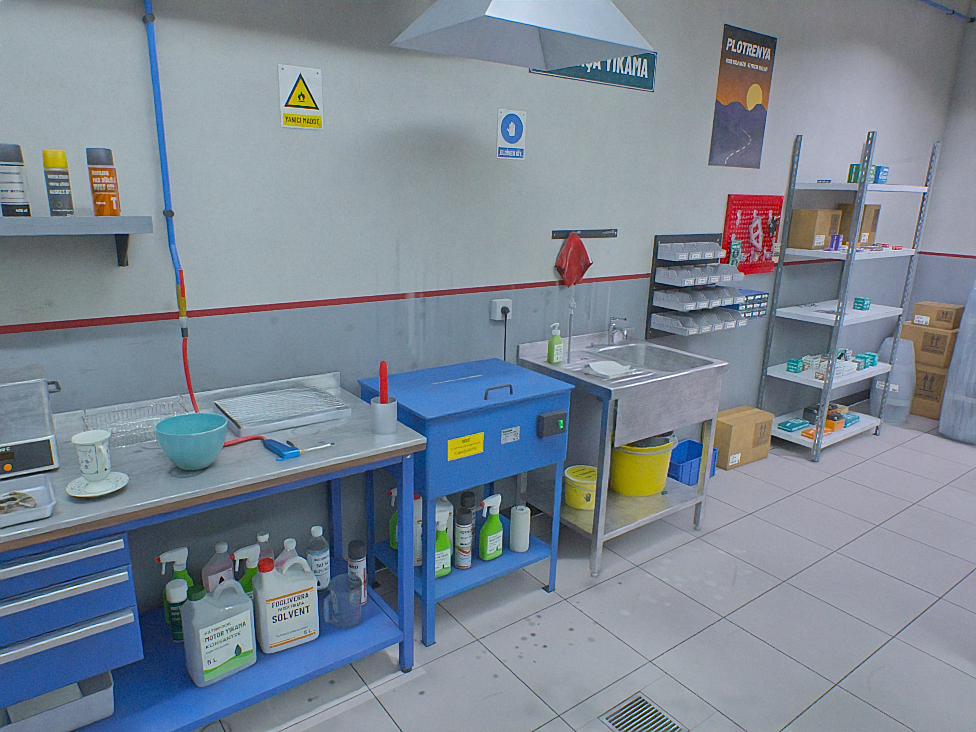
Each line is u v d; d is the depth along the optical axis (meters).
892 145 4.769
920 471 4.115
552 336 2.990
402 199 2.549
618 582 2.865
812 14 3.829
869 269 5.014
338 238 2.432
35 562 1.498
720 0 3.343
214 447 1.774
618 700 2.201
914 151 4.996
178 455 1.737
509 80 2.710
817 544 3.221
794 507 3.596
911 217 5.232
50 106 1.839
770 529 3.353
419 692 2.213
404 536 2.148
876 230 4.507
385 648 2.419
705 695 2.233
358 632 2.242
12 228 1.692
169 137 2.030
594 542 2.854
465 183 2.701
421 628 2.533
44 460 1.734
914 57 4.657
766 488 3.819
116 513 1.573
